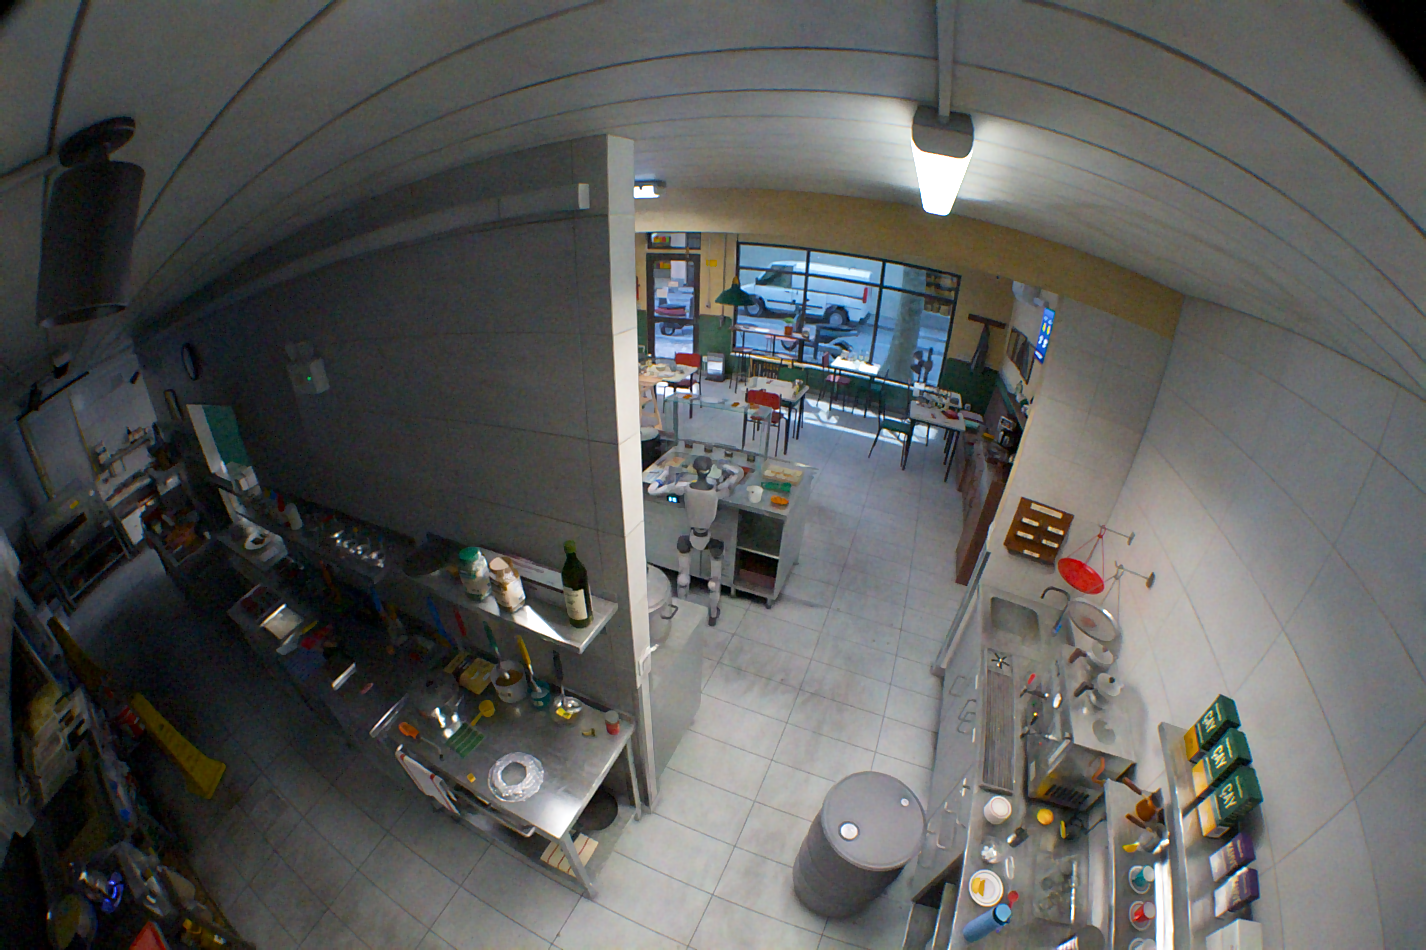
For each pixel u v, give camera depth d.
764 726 3.186
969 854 1.643
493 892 2.320
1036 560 2.652
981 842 1.647
